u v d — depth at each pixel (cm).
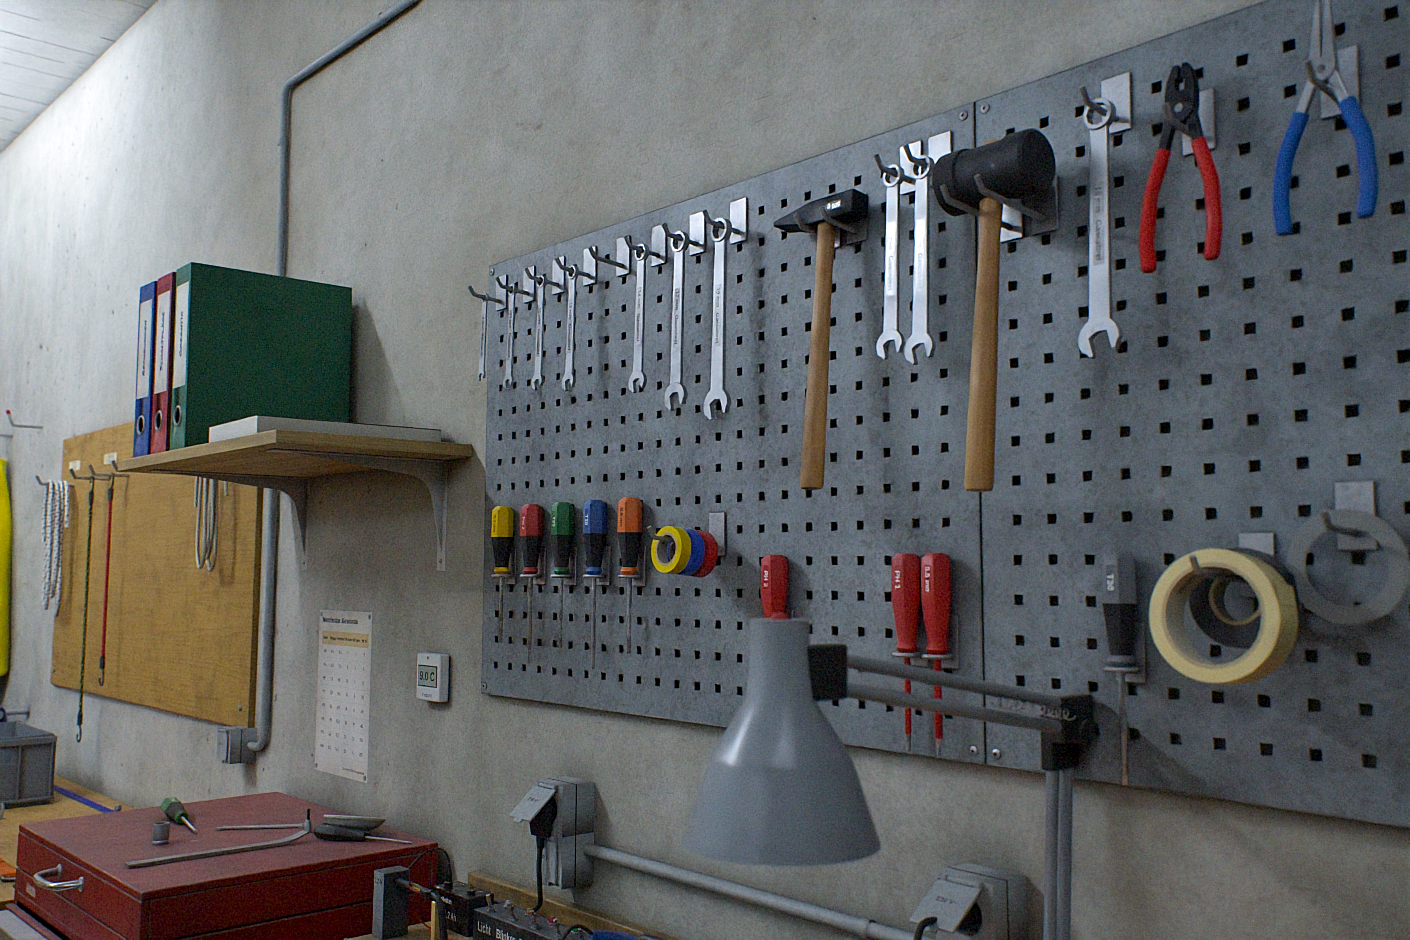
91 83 369.0
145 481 309.5
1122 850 111.0
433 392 208.3
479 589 193.7
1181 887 106.8
